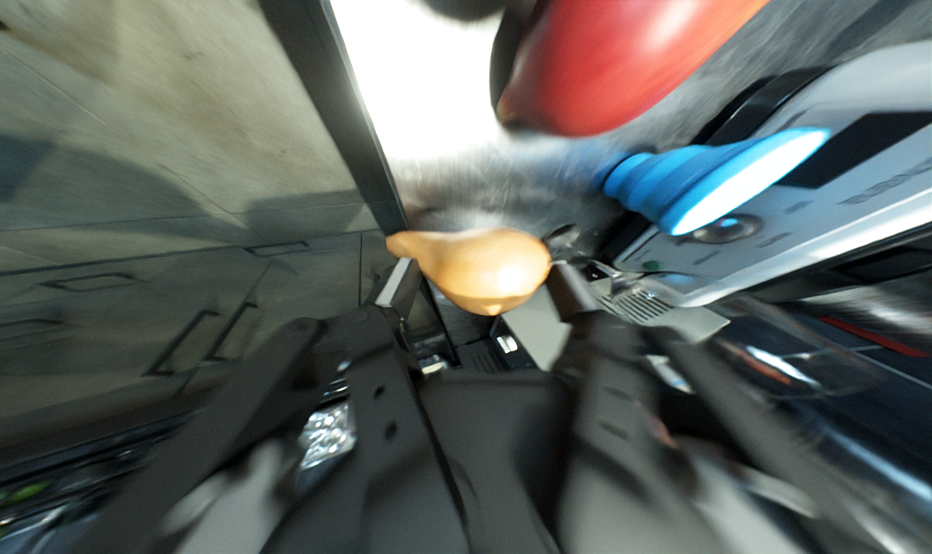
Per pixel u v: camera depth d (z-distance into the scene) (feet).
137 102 1.431
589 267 1.210
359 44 0.228
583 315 0.228
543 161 0.455
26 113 1.319
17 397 0.994
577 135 0.295
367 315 0.188
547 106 0.256
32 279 1.736
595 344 0.180
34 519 1.503
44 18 1.109
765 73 0.469
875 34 0.489
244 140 1.779
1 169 1.463
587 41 0.188
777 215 0.487
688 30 0.173
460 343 1.848
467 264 0.230
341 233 2.922
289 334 0.167
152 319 1.414
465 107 0.315
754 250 0.541
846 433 0.574
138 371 1.114
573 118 0.258
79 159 1.549
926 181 0.340
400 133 0.313
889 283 0.437
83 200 1.737
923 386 0.786
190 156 1.744
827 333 0.939
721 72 0.425
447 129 0.332
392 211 2.916
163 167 1.741
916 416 0.820
